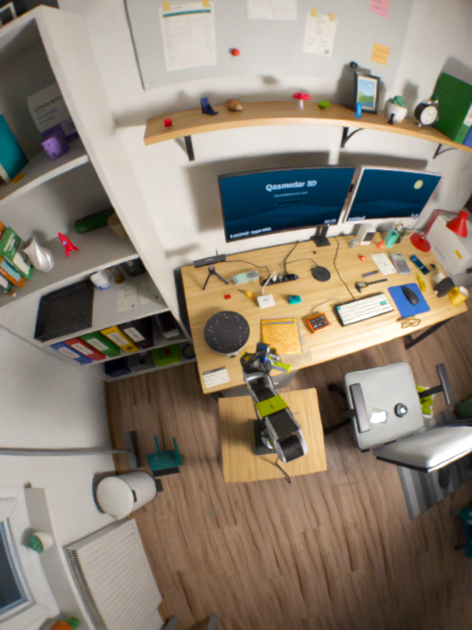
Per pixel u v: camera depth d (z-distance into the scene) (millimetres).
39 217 679
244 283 1172
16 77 228
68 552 612
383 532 1185
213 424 1588
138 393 1683
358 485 1364
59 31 133
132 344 1263
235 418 927
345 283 1160
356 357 1761
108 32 255
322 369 1733
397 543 1127
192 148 676
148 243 797
